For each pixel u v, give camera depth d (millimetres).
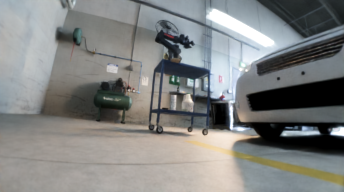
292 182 326
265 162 548
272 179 359
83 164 387
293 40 7327
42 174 274
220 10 5060
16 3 1427
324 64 705
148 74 3720
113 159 478
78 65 3104
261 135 1902
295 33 7612
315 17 6355
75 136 814
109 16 3486
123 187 288
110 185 288
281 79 958
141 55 3704
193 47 4361
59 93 2894
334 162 493
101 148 613
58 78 2914
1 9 1248
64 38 3031
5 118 1072
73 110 2972
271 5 6344
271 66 1093
